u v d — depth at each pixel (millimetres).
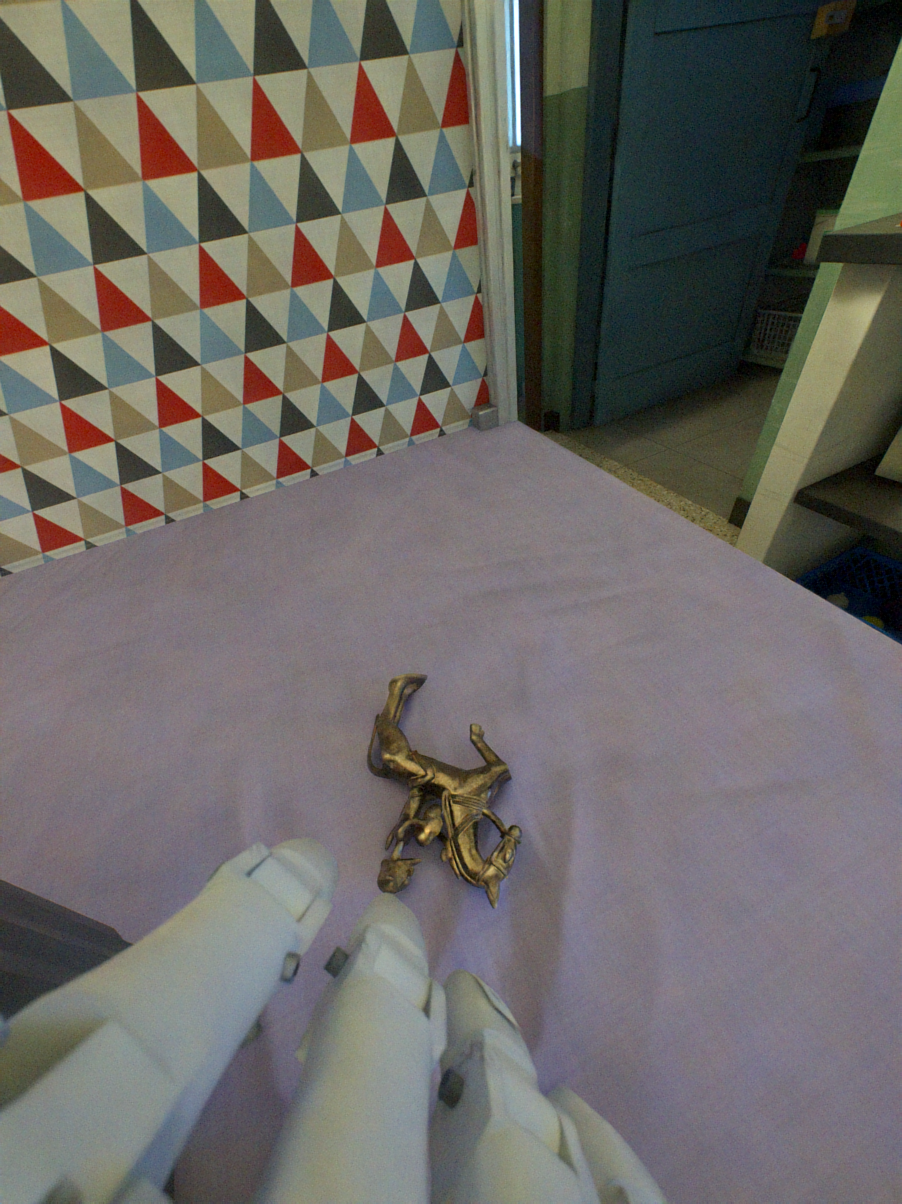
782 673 281
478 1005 70
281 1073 183
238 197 412
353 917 219
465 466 554
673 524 408
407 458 596
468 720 290
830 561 1070
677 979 186
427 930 211
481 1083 52
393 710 282
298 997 200
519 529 438
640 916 203
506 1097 52
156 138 373
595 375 2051
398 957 62
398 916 77
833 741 246
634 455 1944
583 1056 174
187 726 321
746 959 187
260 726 312
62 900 246
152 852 258
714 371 2291
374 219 460
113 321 430
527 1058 63
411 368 562
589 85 1438
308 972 206
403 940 70
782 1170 148
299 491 572
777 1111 157
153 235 406
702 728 263
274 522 523
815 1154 149
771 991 179
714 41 1455
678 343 2105
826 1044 167
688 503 1628
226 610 414
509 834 221
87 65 338
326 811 260
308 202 432
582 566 384
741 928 195
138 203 390
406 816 237
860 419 830
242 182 407
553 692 296
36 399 442
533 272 1807
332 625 377
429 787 245
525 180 1652
